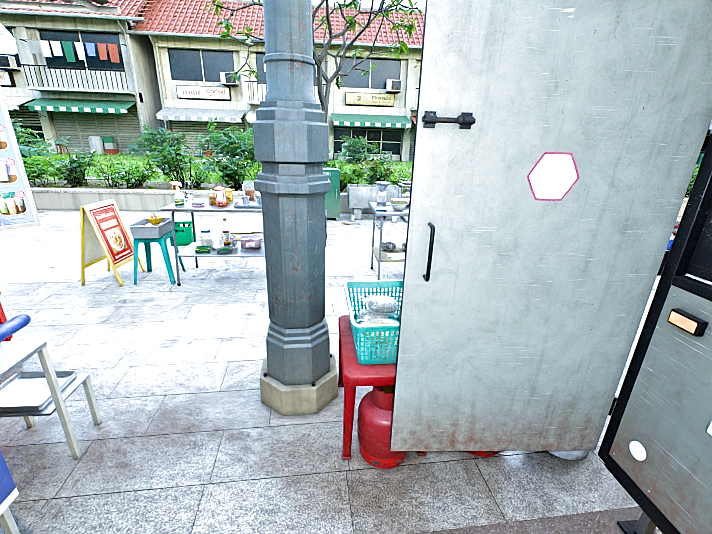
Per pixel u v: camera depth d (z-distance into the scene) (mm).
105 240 3320
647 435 1147
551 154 962
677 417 1050
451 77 890
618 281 1103
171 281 3506
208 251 3513
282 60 1414
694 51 885
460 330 1148
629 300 1128
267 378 1922
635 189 1003
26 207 1271
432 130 932
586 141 953
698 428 991
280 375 1874
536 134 943
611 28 863
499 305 1120
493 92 905
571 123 936
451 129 933
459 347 1171
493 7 840
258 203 3331
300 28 1395
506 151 956
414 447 1319
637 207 1022
